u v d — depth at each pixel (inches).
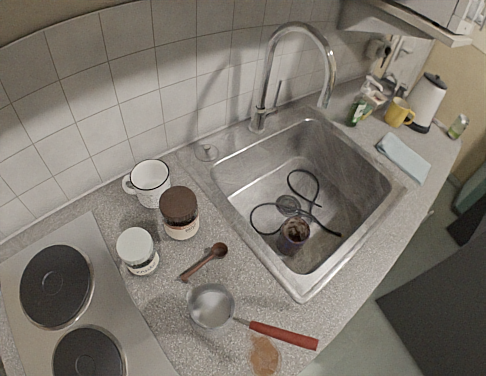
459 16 17.10
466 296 31.13
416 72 73.16
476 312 29.38
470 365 30.44
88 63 15.15
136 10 14.69
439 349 37.71
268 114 29.17
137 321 16.66
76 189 21.79
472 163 72.28
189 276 18.84
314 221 31.73
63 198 21.28
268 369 15.79
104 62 15.95
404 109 32.41
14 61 11.20
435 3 18.46
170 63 19.82
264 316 18.17
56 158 18.23
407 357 45.55
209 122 28.29
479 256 28.14
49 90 14.34
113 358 14.45
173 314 17.56
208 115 27.39
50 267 17.48
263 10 21.43
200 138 28.94
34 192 18.46
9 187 16.25
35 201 19.06
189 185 24.80
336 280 20.34
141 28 15.96
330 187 35.42
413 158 31.13
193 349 16.22
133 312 17.01
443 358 36.82
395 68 56.69
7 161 14.93
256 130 29.98
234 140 29.12
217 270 20.05
